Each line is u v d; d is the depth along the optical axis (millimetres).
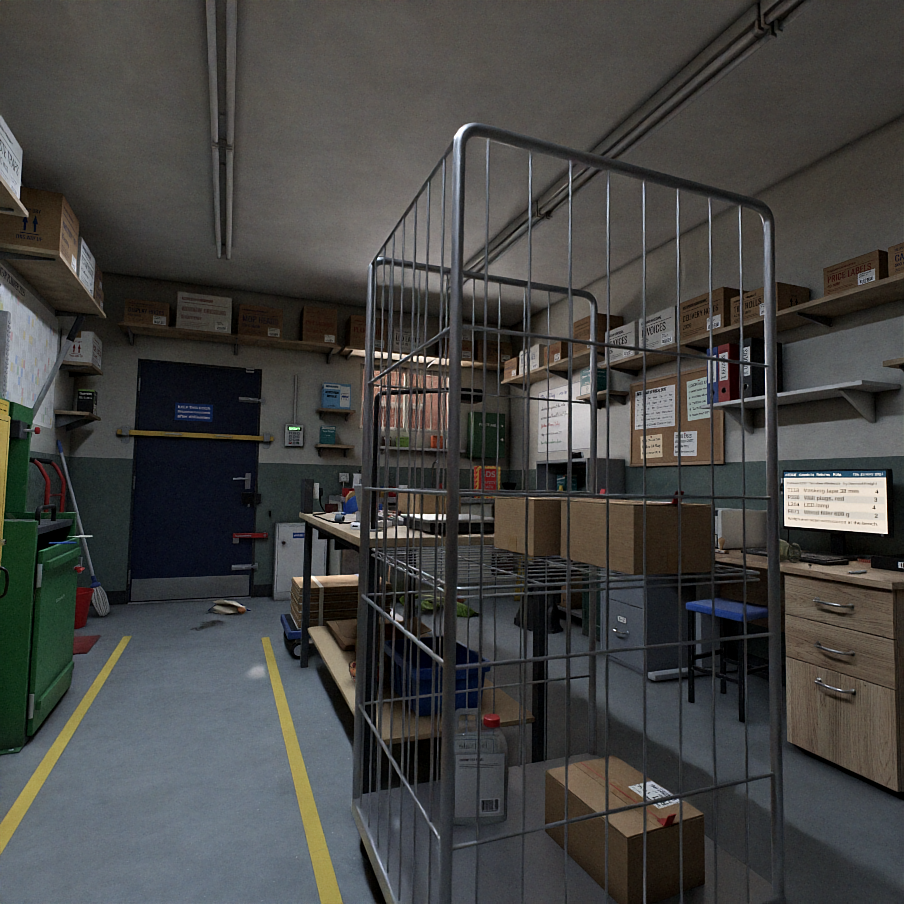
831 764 2166
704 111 2595
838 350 2827
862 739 2023
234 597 5030
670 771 2088
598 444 4625
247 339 4943
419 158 3013
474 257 4280
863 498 2547
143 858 1553
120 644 3550
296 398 5292
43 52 2312
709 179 3162
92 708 2558
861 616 2043
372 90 2499
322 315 5161
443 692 974
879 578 2023
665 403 3913
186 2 2057
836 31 2130
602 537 1307
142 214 3712
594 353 1929
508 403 6104
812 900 1443
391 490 1351
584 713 2609
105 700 2653
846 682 2082
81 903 1385
